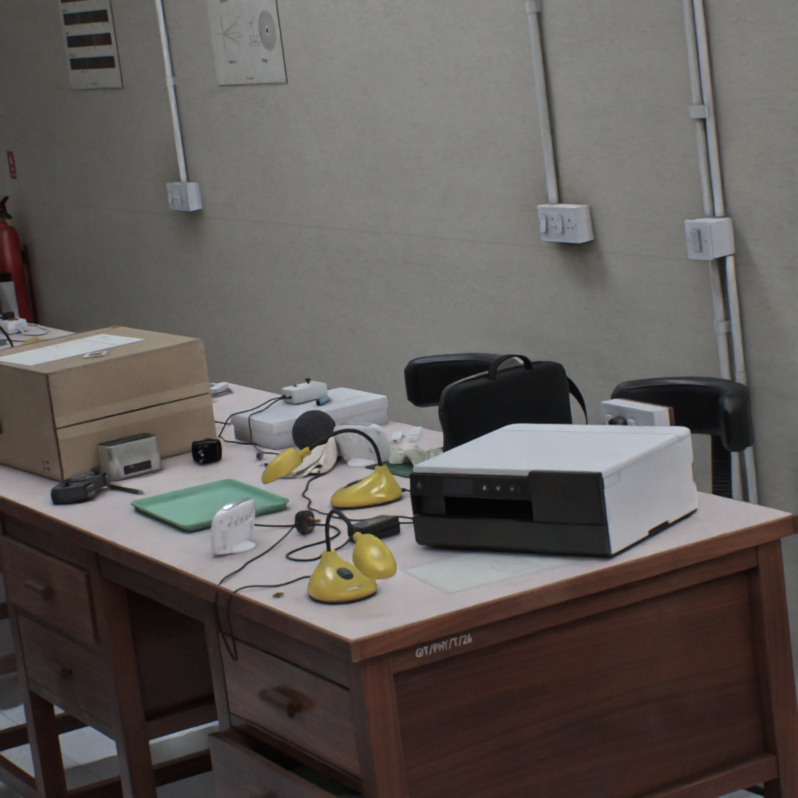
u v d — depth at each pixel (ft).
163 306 27.389
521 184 19.938
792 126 16.609
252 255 24.957
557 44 19.028
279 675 13.375
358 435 16.323
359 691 12.464
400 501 15.177
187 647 16.212
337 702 12.753
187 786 19.119
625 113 18.381
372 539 12.670
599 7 18.404
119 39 26.953
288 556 14.096
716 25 17.144
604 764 13.366
